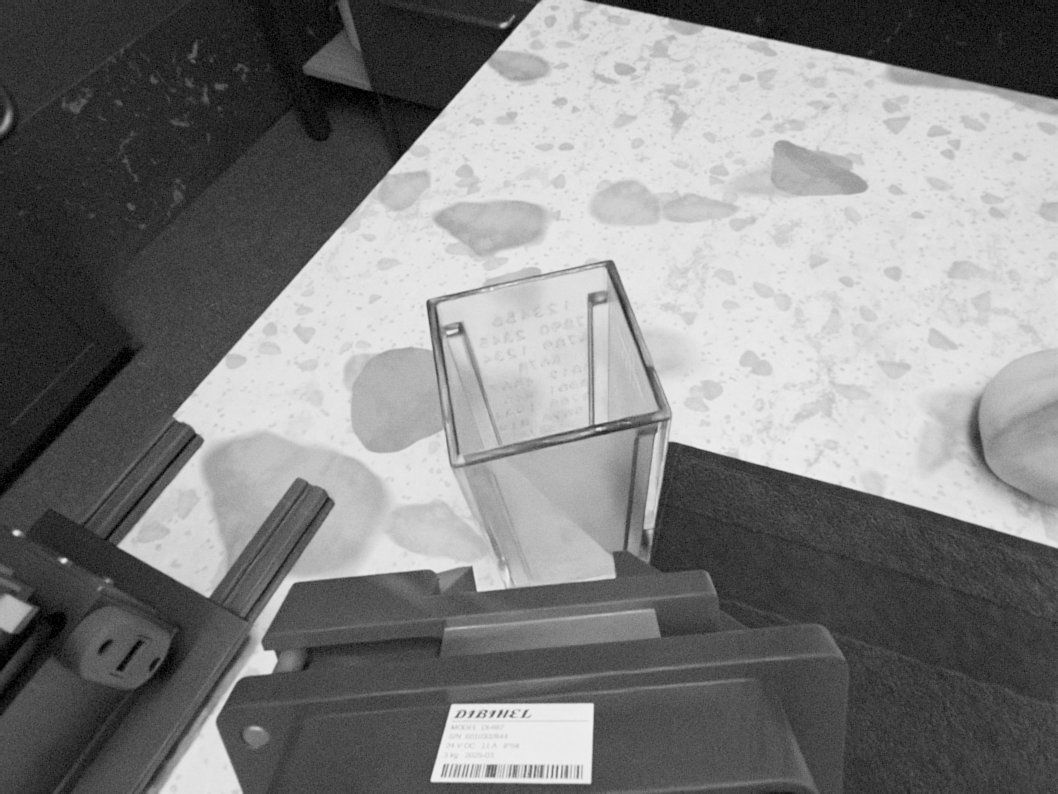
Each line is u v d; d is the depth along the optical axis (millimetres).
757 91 572
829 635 111
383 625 125
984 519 357
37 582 263
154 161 1600
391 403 412
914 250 465
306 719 111
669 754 97
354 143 1842
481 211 503
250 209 1710
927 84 569
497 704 109
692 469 375
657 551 350
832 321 434
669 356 423
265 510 375
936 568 340
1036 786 287
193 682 302
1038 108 545
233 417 410
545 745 100
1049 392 324
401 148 1751
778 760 94
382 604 131
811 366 415
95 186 1486
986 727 300
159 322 1513
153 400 1396
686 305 446
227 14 1649
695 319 439
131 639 266
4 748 243
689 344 428
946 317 432
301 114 1784
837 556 345
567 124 557
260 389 421
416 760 101
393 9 1365
